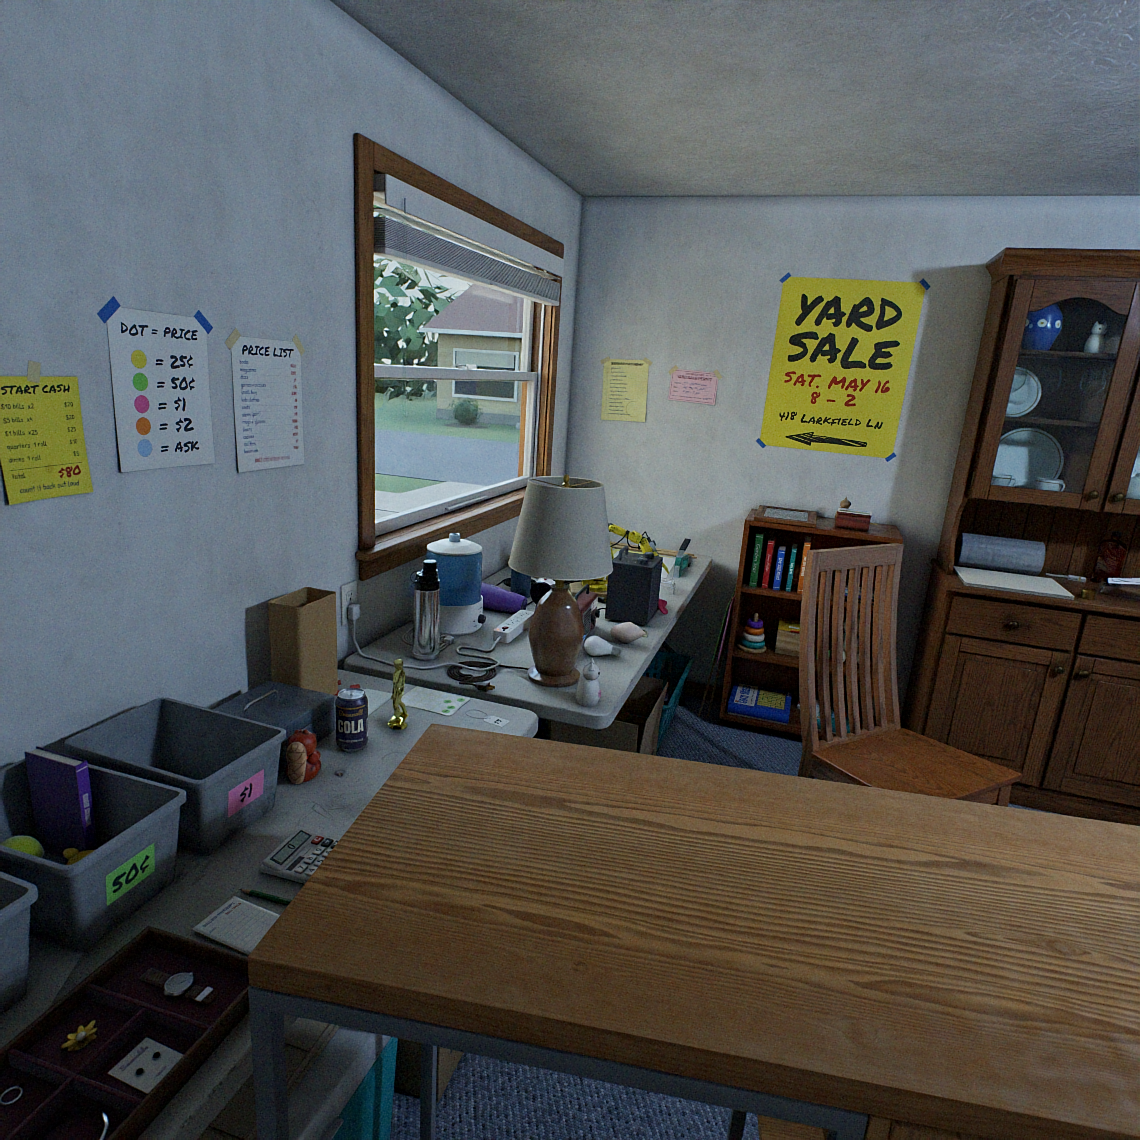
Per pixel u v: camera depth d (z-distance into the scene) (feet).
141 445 4.384
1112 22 4.893
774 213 10.127
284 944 2.351
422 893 2.617
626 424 11.459
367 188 5.983
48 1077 2.657
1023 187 8.835
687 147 8.189
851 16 5.051
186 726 4.541
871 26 5.171
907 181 8.920
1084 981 2.429
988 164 8.055
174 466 4.632
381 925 2.457
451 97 7.081
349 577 6.633
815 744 7.486
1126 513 8.695
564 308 10.845
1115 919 2.733
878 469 10.465
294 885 3.762
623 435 11.515
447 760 3.497
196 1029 2.855
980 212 9.383
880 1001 2.293
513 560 6.049
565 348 11.136
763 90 6.440
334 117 5.567
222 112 4.595
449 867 2.761
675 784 3.429
